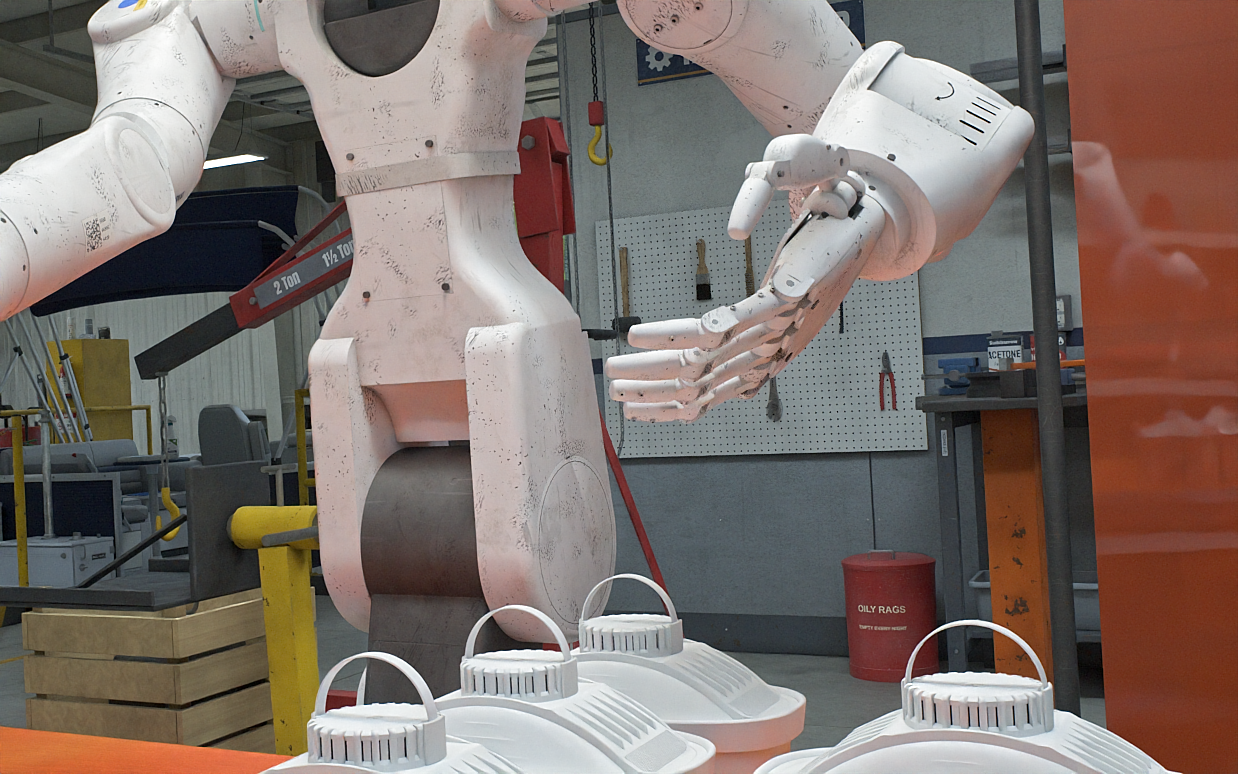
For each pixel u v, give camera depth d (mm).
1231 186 1620
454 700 613
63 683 3533
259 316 3581
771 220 5226
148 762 1003
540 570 1082
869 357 5056
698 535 5400
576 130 5636
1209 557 1636
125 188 987
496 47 1097
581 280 5630
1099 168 1690
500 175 1151
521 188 3203
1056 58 4526
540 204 3180
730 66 1069
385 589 1147
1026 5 1717
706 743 614
